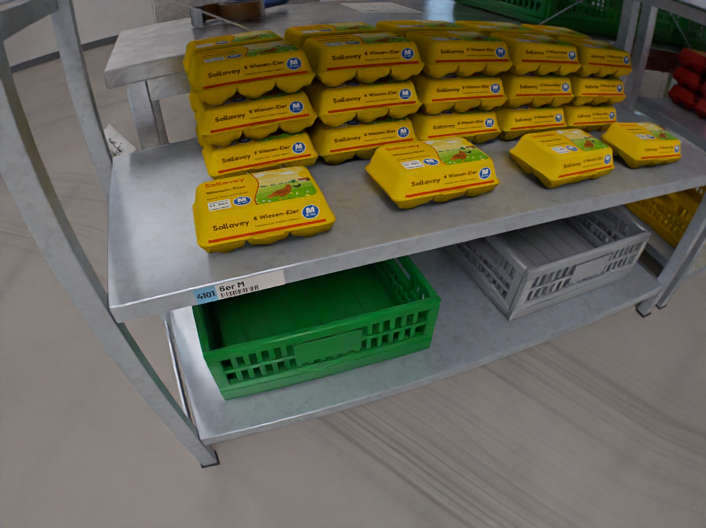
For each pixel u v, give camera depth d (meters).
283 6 1.083
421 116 0.682
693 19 0.654
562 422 0.912
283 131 0.636
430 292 0.811
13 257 1.361
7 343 1.076
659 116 0.980
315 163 0.696
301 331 0.748
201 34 0.824
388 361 0.898
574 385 0.985
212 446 0.890
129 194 0.647
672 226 1.138
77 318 1.156
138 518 0.748
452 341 0.932
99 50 3.882
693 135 0.897
